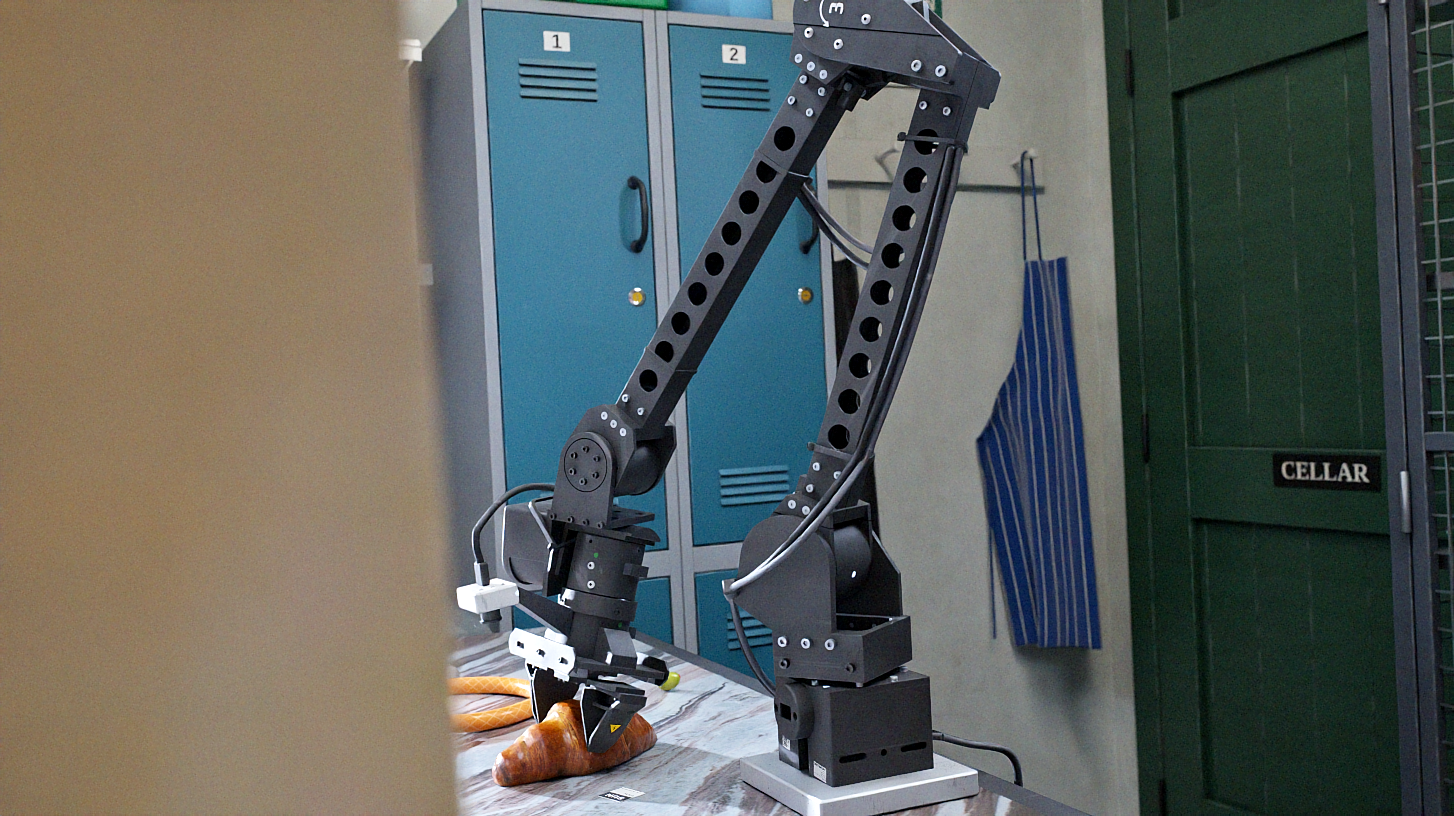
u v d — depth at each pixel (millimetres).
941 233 890
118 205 156
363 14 152
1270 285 2583
